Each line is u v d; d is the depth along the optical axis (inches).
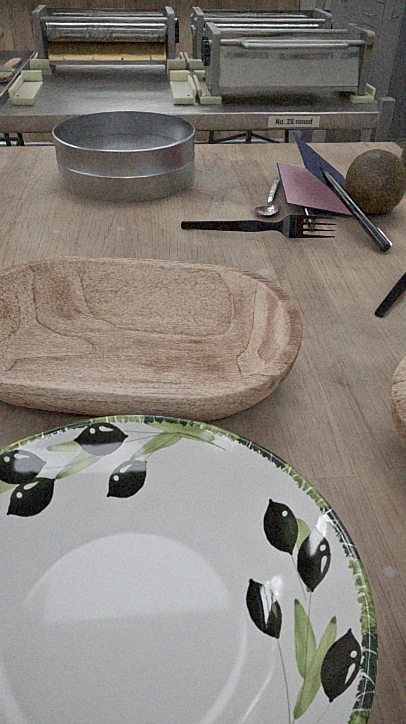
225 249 24.80
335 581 10.63
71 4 103.87
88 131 32.94
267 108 38.93
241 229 25.73
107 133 33.63
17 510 12.40
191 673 10.34
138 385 14.21
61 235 25.62
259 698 9.82
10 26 105.00
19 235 25.54
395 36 134.67
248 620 11.10
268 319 17.87
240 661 10.50
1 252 24.19
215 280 19.18
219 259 24.04
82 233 25.82
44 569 11.94
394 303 21.45
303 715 9.11
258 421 16.18
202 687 10.15
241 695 9.98
